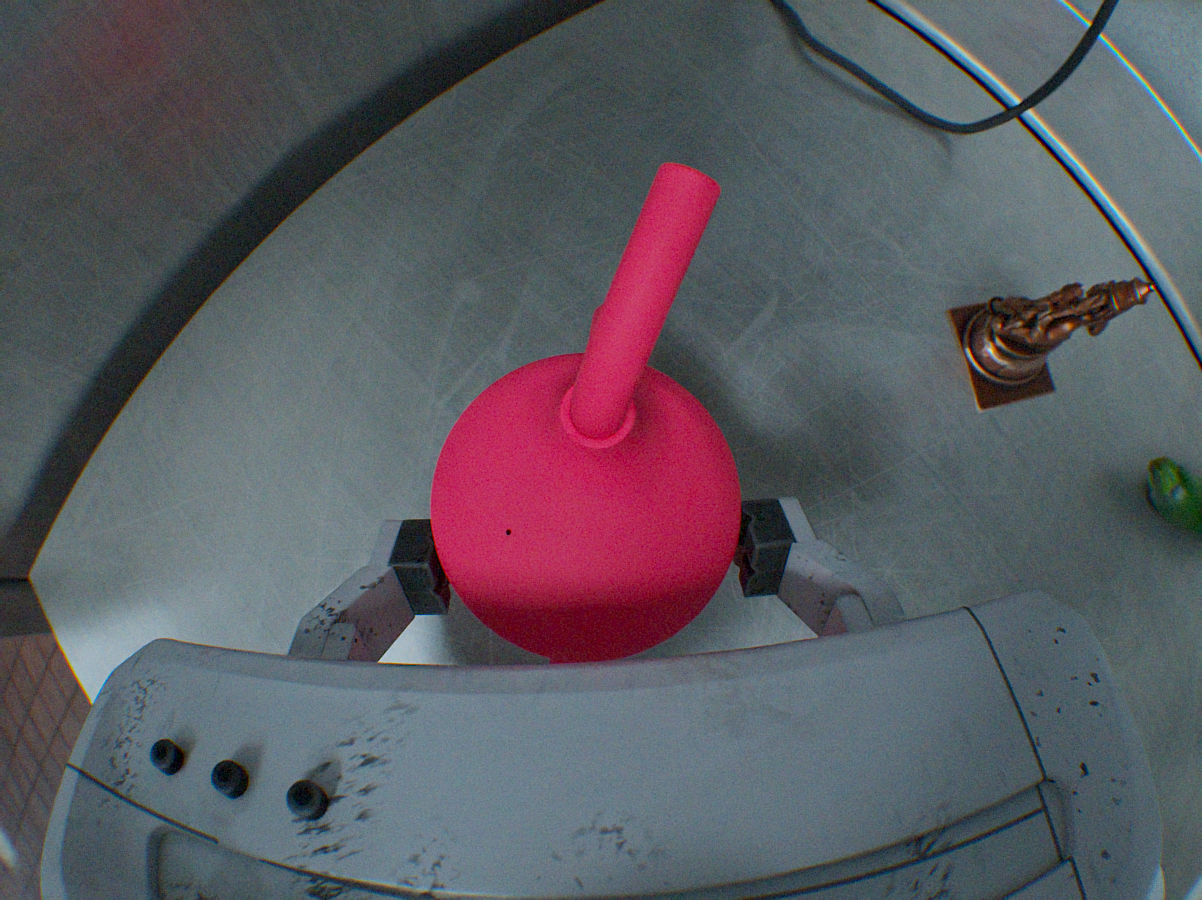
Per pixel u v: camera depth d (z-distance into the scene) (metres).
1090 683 0.061
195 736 0.064
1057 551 0.200
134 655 0.074
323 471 0.197
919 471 0.205
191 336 0.205
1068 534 0.202
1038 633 0.072
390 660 0.185
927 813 0.053
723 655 0.081
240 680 0.074
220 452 0.196
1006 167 0.243
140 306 0.191
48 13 0.058
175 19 0.105
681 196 0.071
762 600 0.194
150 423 0.197
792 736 0.067
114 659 0.175
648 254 0.074
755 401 0.207
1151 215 0.216
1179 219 0.194
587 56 0.239
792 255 0.220
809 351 0.212
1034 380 0.213
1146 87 0.153
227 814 0.054
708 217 0.075
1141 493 0.208
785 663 0.077
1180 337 0.233
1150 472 0.194
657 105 0.234
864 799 0.057
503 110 0.230
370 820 0.057
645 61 0.240
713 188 0.072
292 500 0.194
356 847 0.054
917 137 0.241
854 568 0.102
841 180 0.230
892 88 0.248
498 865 0.054
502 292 0.212
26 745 0.861
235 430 0.198
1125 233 0.244
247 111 0.168
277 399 0.201
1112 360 0.222
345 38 0.177
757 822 0.057
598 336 0.079
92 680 0.171
